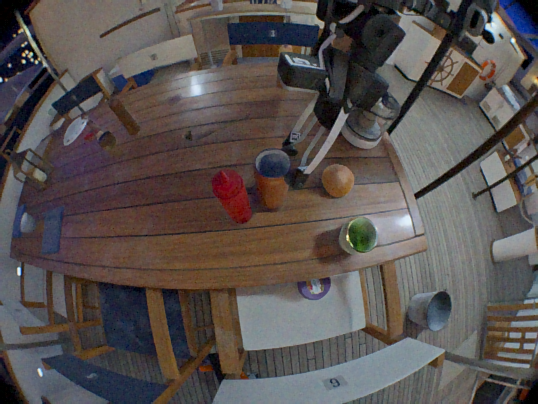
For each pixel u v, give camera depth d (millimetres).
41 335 504
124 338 530
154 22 1295
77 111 1249
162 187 479
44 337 528
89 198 464
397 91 1850
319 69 152
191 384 793
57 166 524
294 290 647
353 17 101
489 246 1103
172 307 607
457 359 370
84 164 518
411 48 1603
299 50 1664
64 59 1015
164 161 510
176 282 390
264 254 421
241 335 586
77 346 325
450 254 1108
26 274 635
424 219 1223
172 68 1967
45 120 1046
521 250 635
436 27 1084
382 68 2075
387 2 73
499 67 1109
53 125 1110
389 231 440
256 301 631
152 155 519
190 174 493
